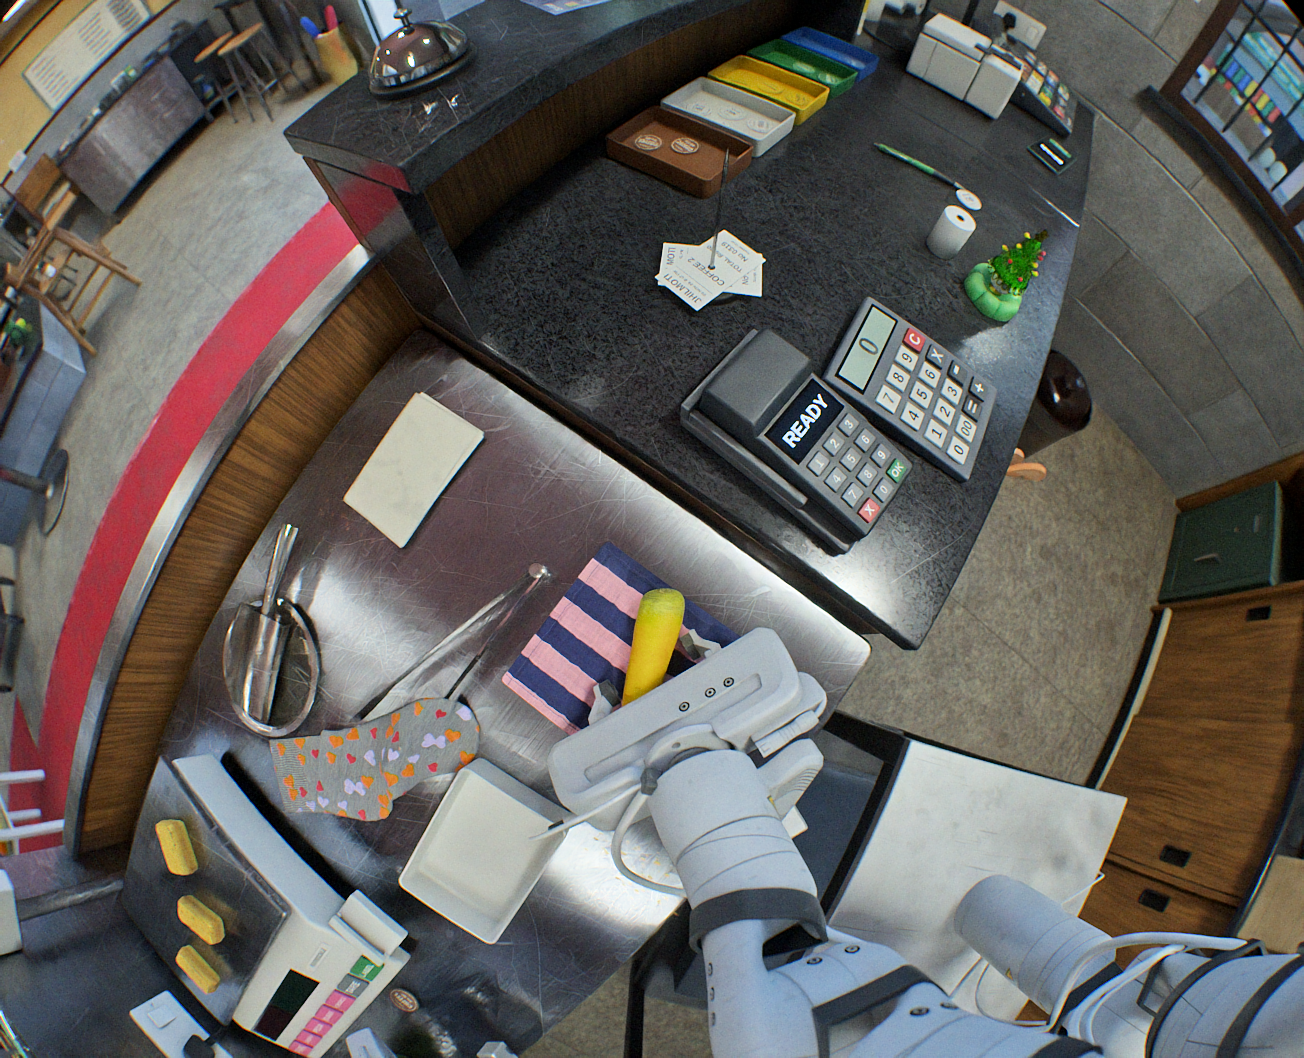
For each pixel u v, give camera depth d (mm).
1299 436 651
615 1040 1068
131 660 359
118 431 1460
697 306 454
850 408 390
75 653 1271
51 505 1374
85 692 1241
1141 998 134
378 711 442
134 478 1409
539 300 474
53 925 162
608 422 448
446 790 428
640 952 1137
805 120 528
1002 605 1300
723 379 375
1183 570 1193
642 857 417
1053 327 473
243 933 298
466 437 482
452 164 257
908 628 413
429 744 423
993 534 1339
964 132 545
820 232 490
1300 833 321
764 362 378
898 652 1283
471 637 455
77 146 991
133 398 1488
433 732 423
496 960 394
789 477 395
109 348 1564
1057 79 562
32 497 1426
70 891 204
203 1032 239
